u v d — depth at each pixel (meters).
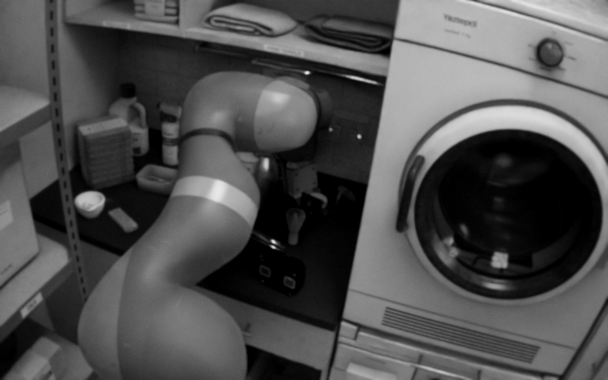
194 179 0.769
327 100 1.234
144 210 1.637
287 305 1.351
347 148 1.772
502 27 0.867
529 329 1.143
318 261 1.520
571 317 1.089
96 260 1.551
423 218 1.058
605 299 1.038
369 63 1.282
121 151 1.692
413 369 1.313
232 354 0.665
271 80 0.881
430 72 0.958
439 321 1.219
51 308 1.809
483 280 1.090
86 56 1.710
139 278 0.679
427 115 0.999
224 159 0.798
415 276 1.180
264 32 1.382
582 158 0.880
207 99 0.859
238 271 1.444
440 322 1.219
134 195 1.703
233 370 0.663
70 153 1.778
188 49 1.429
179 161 0.829
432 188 1.030
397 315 1.252
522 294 1.055
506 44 0.879
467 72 0.933
